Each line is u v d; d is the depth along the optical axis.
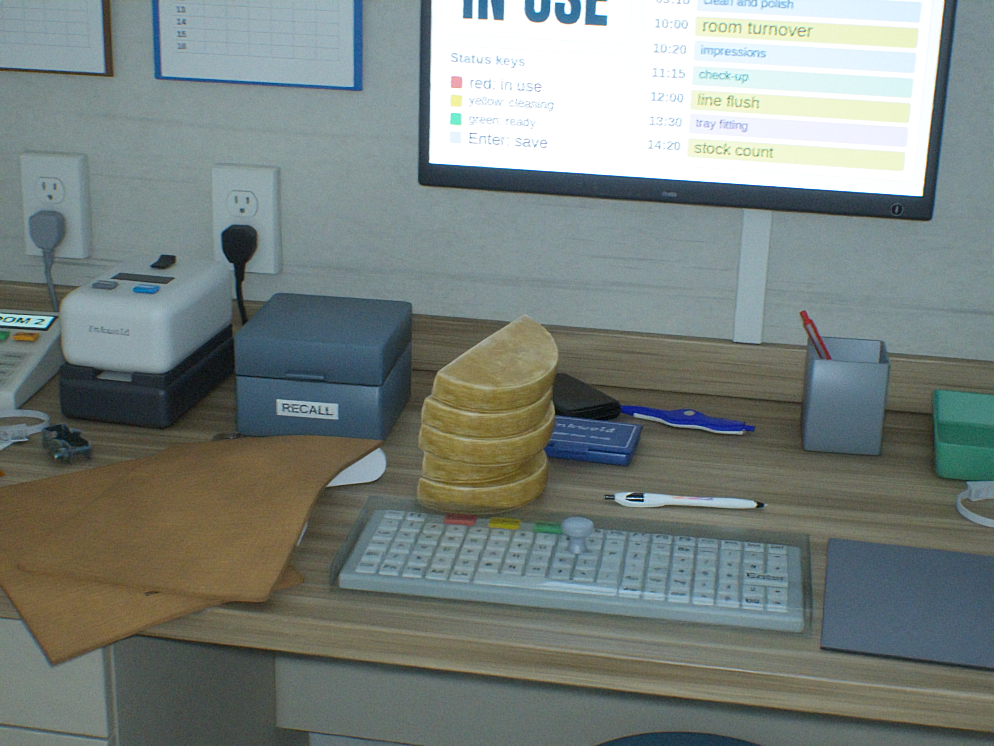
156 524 1.386
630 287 1.758
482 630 1.258
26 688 1.370
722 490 1.523
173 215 1.826
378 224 1.786
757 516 1.471
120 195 1.829
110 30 1.756
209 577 1.302
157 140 1.800
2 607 1.314
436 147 1.648
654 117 1.599
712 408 1.726
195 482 1.442
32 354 1.720
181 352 1.631
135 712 1.426
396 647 1.261
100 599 1.281
